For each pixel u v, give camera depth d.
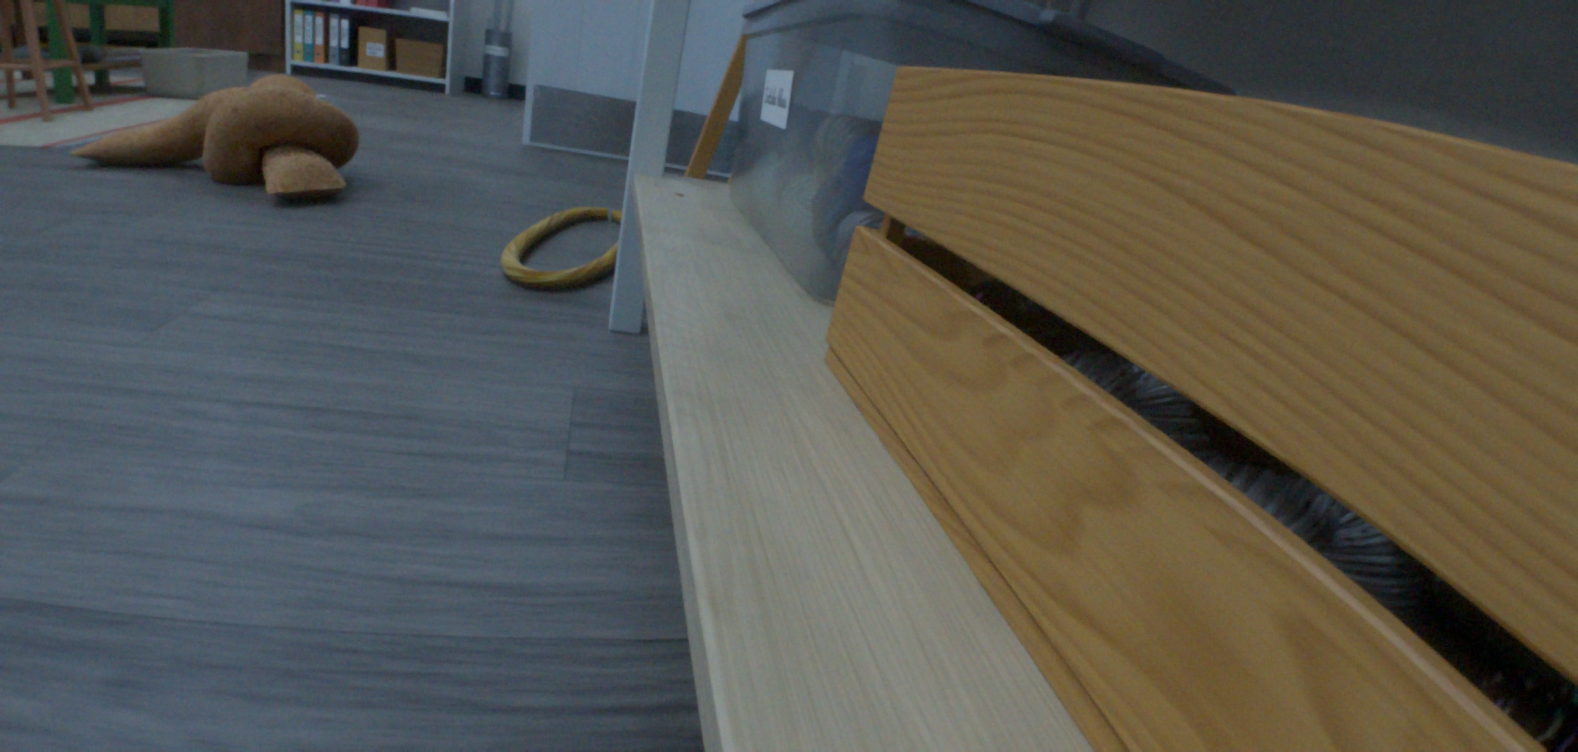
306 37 3.320
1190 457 0.131
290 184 1.093
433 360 0.699
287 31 3.258
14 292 0.619
